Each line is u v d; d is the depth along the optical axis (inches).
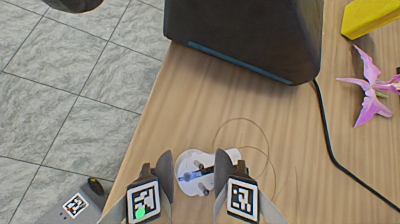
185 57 7.64
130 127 32.72
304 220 7.37
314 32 5.99
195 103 7.25
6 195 25.65
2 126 27.45
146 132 6.43
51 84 30.76
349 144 9.14
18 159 27.03
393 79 9.22
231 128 7.44
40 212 26.26
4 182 25.93
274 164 7.61
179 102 7.07
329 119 9.17
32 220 25.79
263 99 8.28
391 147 10.00
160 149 6.42
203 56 7.92
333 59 10.44
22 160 27.13
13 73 29.56
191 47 7.47
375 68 9.99
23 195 26.18
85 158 29.53
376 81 10.35
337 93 9.82
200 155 5.74
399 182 9.50
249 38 5.85
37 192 26.72
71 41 33.46
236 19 5.19
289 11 4.47
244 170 4.35
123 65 35.17
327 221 7.66
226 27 5.64
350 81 9.61
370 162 9.25
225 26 5.61
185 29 6.36
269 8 4.50
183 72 7.44
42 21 32.86
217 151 5.15
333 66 10.28
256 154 7.48
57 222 21.89
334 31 11.13
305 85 9.27
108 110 32.36
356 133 9.48
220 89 7.75
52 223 21.74
